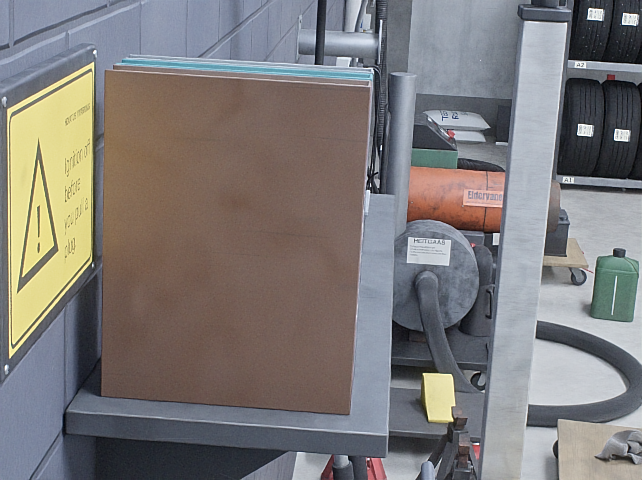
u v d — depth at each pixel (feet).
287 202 3.091
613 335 18.476
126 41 3.619
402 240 16.083
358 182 3.068
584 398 16.071
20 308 2.564
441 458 14.133
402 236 16.086
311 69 3.246
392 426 13.871
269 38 7.752
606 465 13.208
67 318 3.149
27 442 2.856
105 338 3.207
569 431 14.003
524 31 6.708
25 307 2.600
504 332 7.129
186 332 3.191
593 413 15.147
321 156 3.058
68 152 2.864
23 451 2.828
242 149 3.065
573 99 26.914
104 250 3.149
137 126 3.066
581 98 26.907
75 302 3.221
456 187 18.488
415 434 13.768
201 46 5.036
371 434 3.125
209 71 3.115
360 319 3.944
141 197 3.110
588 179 27.373
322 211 3.092
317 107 3.029
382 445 3.129
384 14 26.293
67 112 2.831
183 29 4.580
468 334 16.844
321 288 3.141
